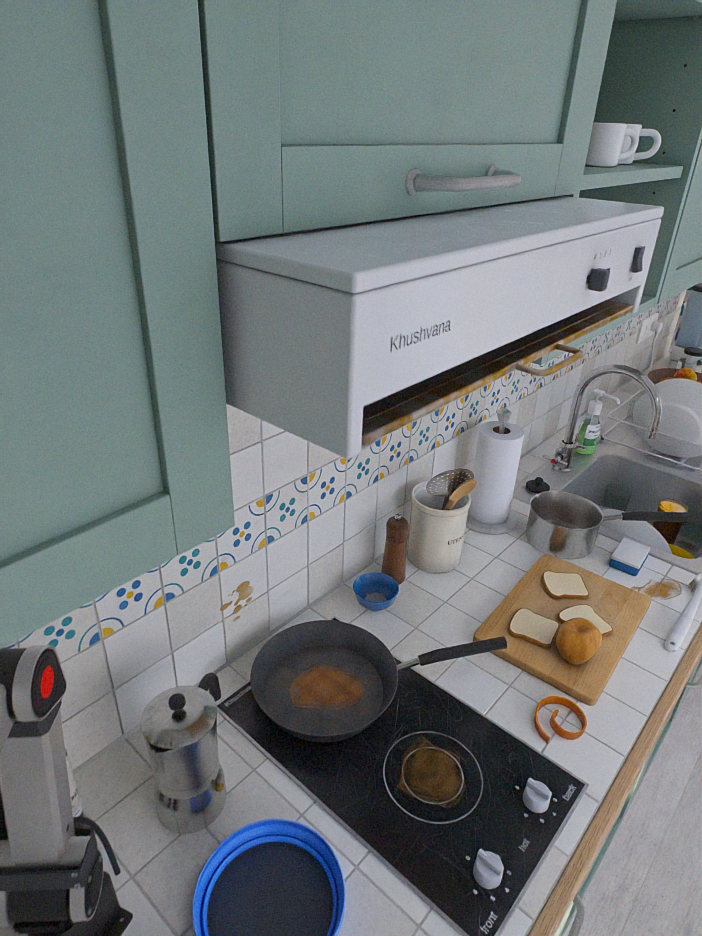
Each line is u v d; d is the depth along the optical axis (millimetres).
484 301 460
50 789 603
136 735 958
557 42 628
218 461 465
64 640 809
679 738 2034
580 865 810
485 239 457
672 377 2190
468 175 579
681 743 2018
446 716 1000
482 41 539
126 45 317
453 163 555
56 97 308
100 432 391
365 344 371
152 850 810
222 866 785
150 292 375
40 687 525
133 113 331
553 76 644
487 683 1069
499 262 457
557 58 638
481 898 767
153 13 321
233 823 844
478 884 781
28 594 383
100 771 904
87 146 327
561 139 693
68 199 329
